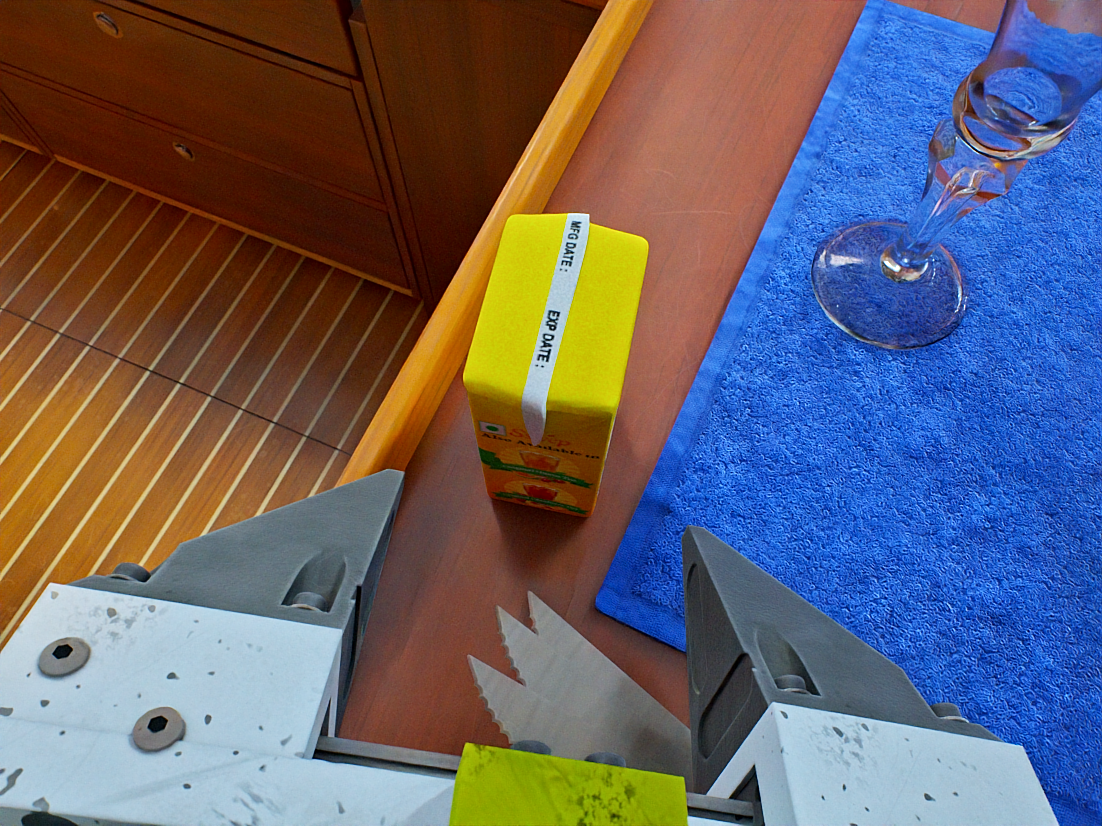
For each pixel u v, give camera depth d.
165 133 1.067
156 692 0.105
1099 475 0.293
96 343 1.228
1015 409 0.304
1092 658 0.268
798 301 0.323
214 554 0.132
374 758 0.120
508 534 0.288
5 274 1.278
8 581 1.082
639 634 0.274
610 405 0.196
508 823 0.090
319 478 1.141
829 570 0.279
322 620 0.121
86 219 1.321
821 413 0.303
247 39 0.832
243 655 0.111
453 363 0.302
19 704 0.100
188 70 0.917
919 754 0.122
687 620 0.173
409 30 0.717
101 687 0.104
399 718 0.263
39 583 1.081
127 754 0.097
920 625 0.272
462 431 0.304
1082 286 0.326
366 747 0.121
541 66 0.690
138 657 0.108
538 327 0.202
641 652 0.272
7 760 0.094
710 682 0.152
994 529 0.285
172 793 0.095
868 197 0.344
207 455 1.155
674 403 0.309
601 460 0.233
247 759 0.100
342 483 0.265
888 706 0.132
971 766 0.122
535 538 0.288
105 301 1.258
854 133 0.358
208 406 1.186
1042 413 0.303
